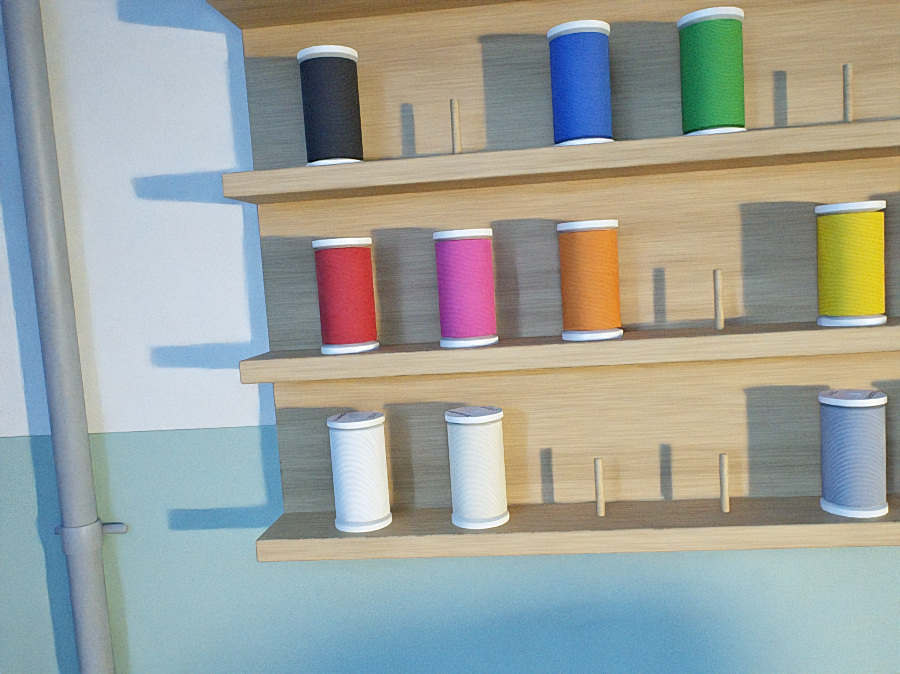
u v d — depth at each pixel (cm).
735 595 42.0
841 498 36.7
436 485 42.0
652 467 40.7
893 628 41.3
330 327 38.0
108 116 42.6
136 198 43.0
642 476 40.8
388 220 40.7
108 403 44.4
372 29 39.8
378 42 39.8
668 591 42.3
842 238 35.3
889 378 39.0
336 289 37.6
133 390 44.2
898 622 41.3
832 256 35.8
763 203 38.8
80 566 43.2
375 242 40.9
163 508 44.8
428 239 40.6
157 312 43.5
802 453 39.9
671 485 40.7
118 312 43.8
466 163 35.6
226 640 45.2
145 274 43.4
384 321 41.3
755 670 42.3
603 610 42.8
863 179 38.2
